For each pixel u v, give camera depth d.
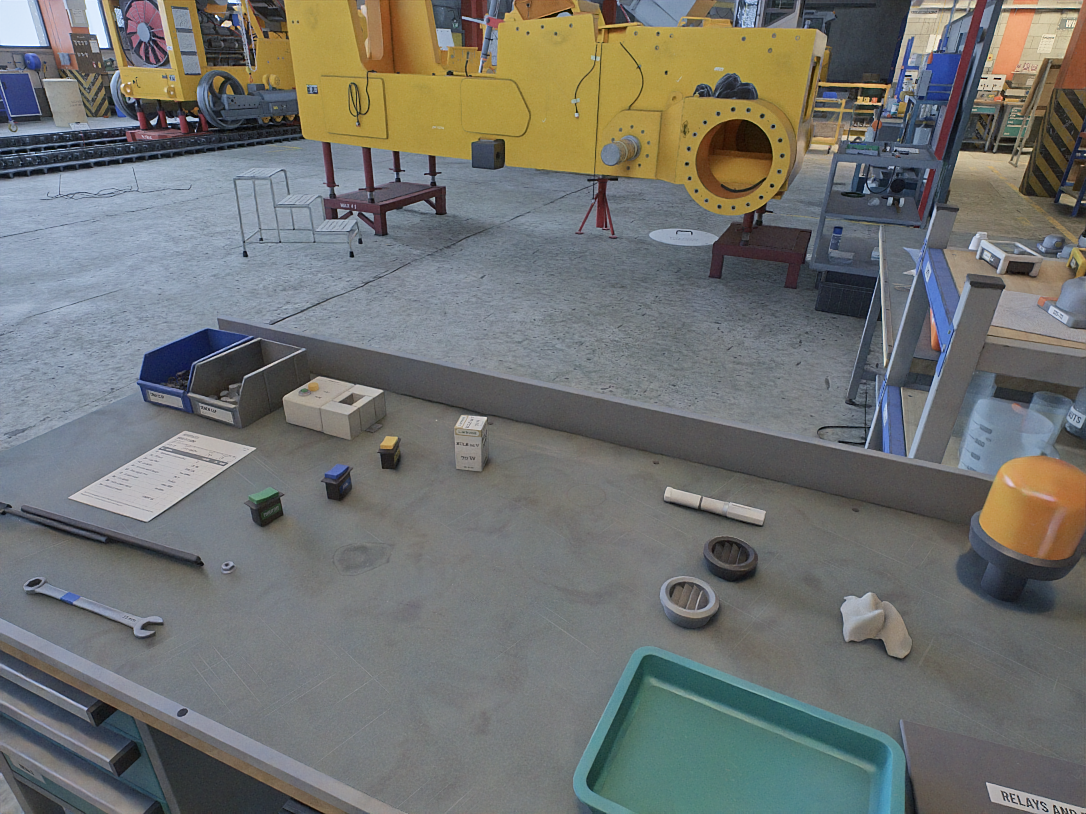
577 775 0.572
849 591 0.830
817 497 1.008
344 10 5.139
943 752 0.617
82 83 14.338
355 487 1.000
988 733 0.658
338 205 5.995
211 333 1.322
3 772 1.128
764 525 0.944
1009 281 1.199
